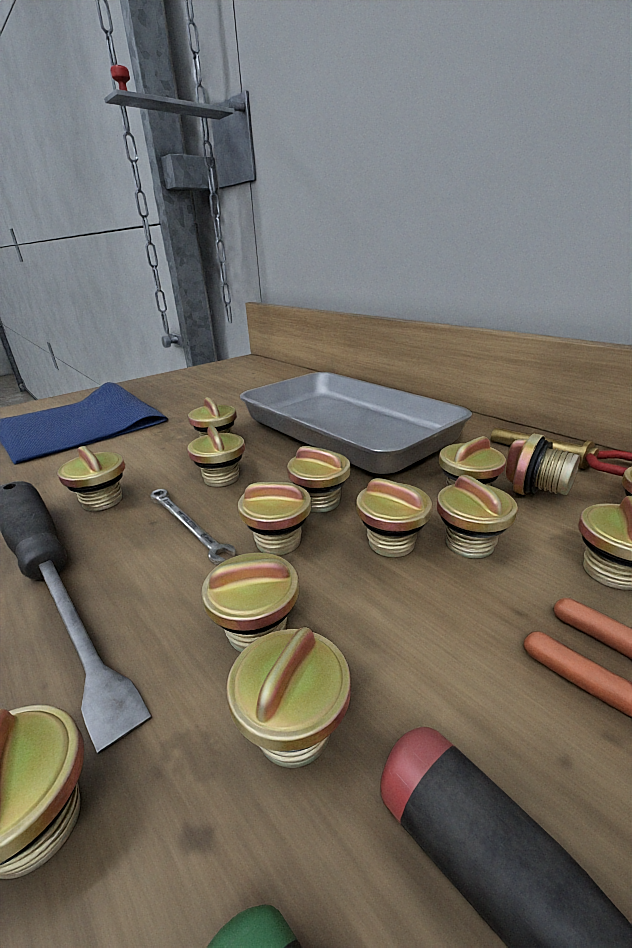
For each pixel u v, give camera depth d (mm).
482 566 292
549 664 217
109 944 140
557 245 443
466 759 160
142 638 249
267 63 647
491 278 505
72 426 539
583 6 369
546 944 120
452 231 521
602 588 269
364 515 289
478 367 520
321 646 192
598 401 434
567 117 402
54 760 154
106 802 176
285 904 146
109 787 181
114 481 371
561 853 135
